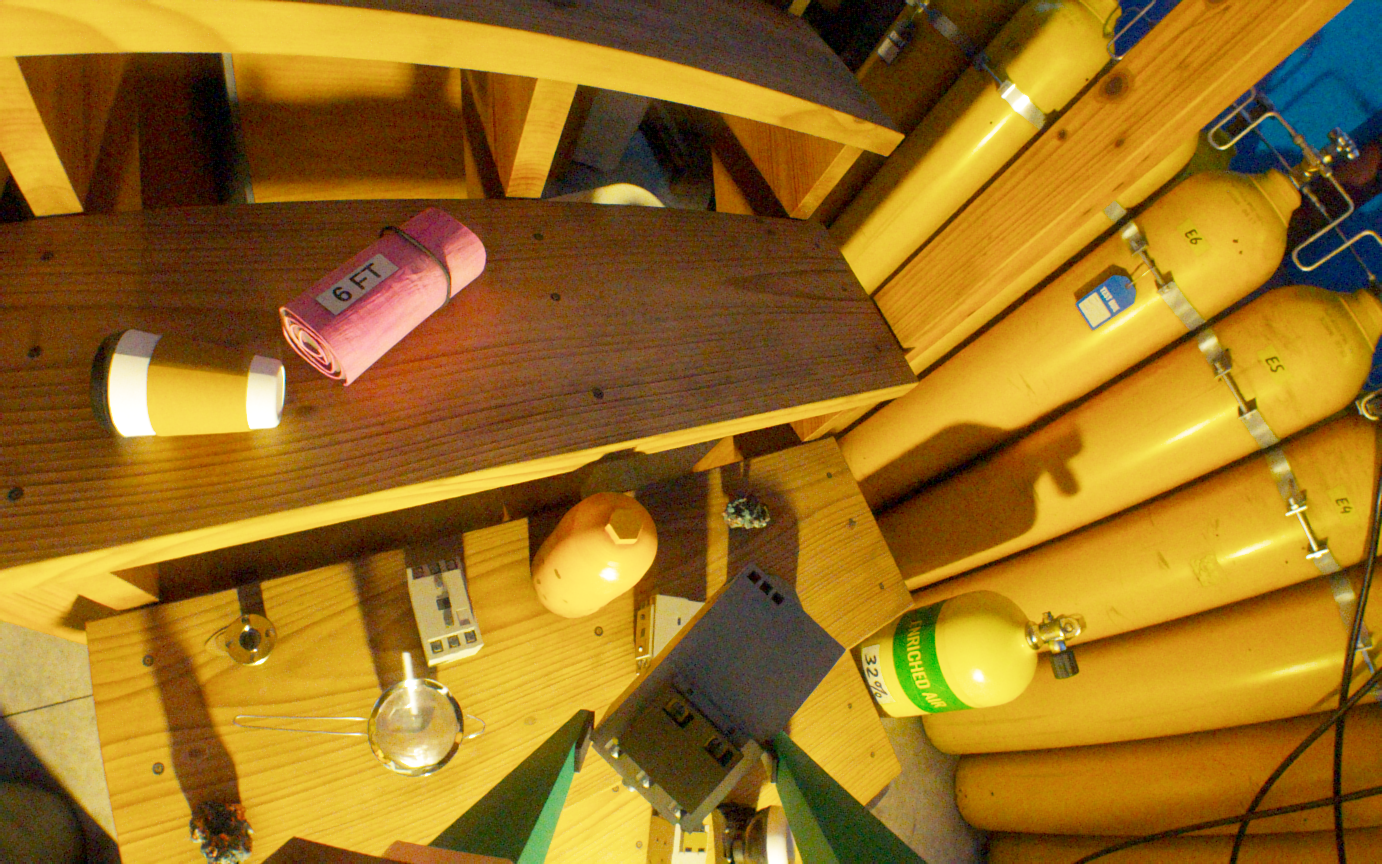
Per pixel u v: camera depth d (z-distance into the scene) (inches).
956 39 38.85
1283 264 36.20
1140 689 34.38
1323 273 33.67
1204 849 31.48
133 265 12.05
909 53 41.46
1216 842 31.11
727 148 32.09
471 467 14.63
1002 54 35.14
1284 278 36.36
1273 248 25.45
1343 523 22.92
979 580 47.87
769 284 25.05
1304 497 24.86
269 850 12.56
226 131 46.54
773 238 27.18
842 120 22.43
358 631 16.92
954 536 47.01
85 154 11.78
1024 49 33.62
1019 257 22.62
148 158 23.51
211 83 42.31
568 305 18.91
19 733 21.05
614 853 22.79
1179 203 28.71
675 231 23.70
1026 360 39.10
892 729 51.10
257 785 13.26
